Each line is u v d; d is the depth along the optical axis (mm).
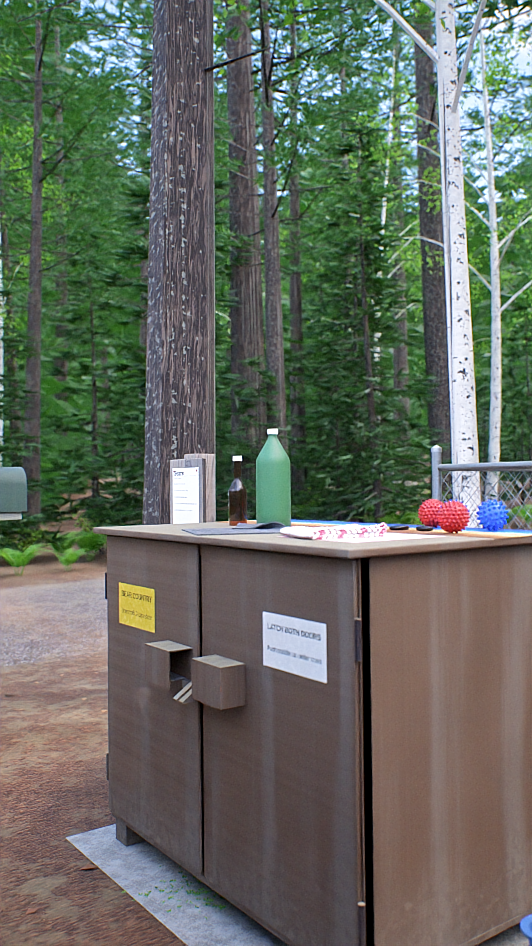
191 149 4499
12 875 2484
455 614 1924
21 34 26781
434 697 1876
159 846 2465
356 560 1759
